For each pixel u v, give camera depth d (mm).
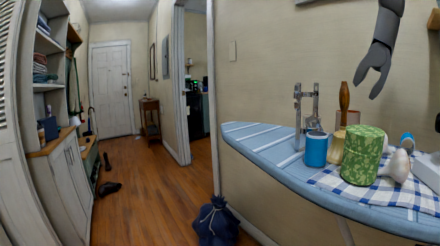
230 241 1038
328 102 604
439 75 209
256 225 1076
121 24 3171
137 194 1572
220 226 928
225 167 1314
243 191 1155
